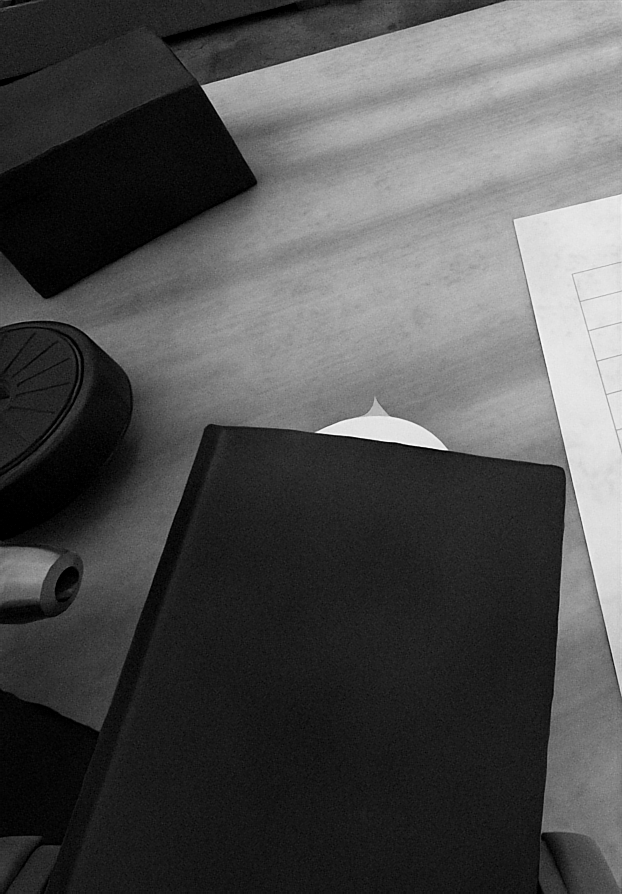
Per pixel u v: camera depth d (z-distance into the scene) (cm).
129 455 22.8
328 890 8.5
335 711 9.3
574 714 17.6
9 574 16.7
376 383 23.9
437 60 35.3
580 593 19.4
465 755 9.5
